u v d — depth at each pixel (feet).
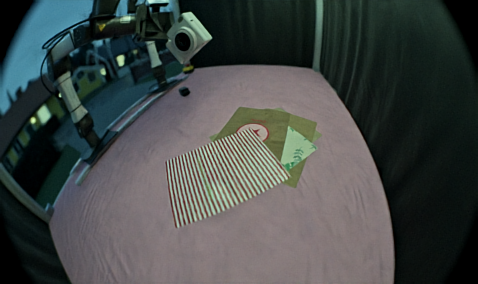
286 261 0.563
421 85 0.322
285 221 0.733
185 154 1.196
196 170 1.064
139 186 0.981
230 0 2.189
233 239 0.689
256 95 1.908
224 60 3.423
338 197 0.774
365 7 0.599
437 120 0.224
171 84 2.595
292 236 0.661
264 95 1.891
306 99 1.748
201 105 1.848
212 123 1.503
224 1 2.220
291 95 1.851
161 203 0.872
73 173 1.088
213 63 3.553
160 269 0.539
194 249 0.649
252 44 2.939
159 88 2.507
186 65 3.262
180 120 1.630
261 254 0.612
